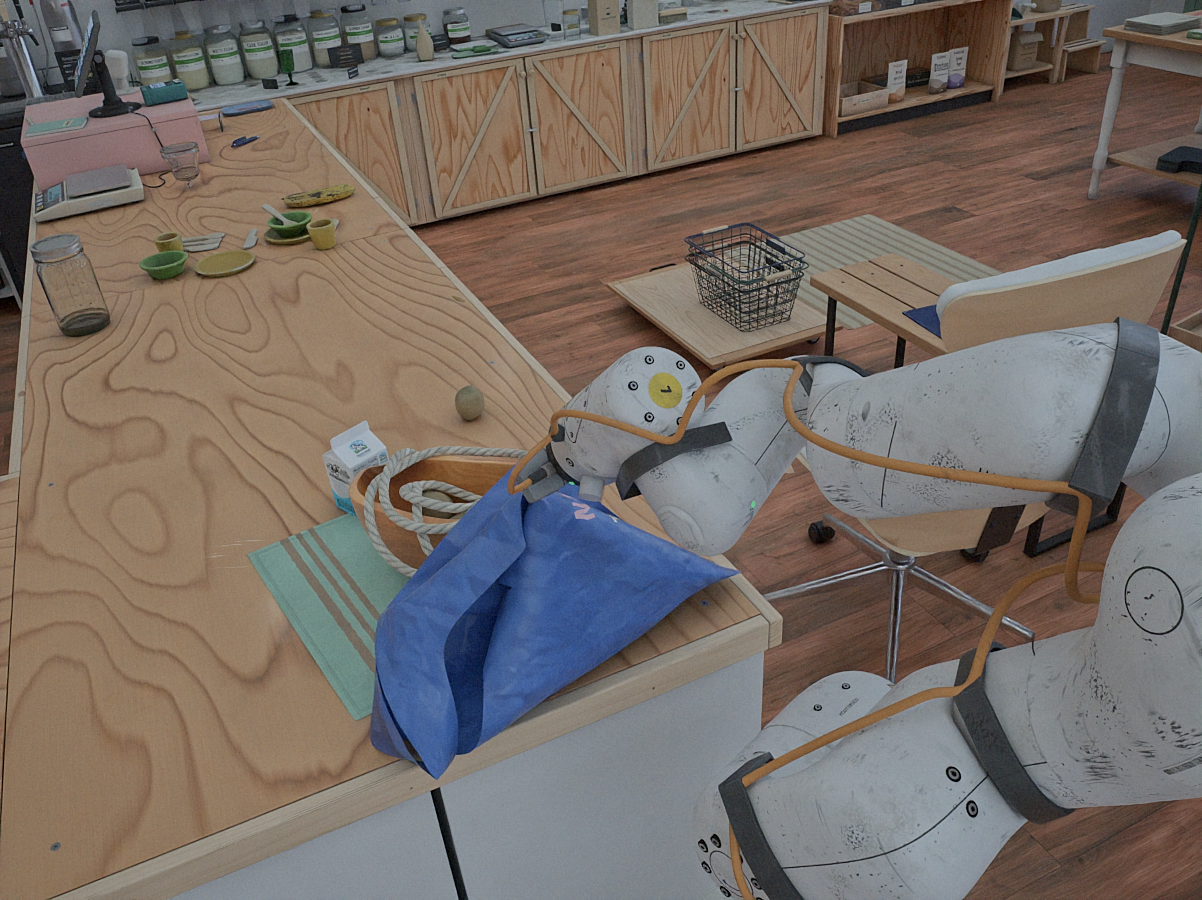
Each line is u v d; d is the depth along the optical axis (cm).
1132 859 184.4
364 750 95.5
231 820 89.7
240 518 129.9
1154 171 440.7
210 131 308.1
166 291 198.7
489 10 513.8
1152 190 474.2
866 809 47.4
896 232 450.4
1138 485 52.3
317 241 210.0
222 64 457.5
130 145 267.1
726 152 555.2
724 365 340.3
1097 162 459.9
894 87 596.0
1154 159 452.8
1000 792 49.4
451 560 94.9
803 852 51.0
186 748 97.3
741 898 58.3
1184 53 407.2
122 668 107.6
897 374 53.0
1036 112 597.6
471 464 116.4
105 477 141.0
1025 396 44.7
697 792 118.5
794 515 281.1
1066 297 153.8
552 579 94.0
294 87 446.7
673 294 387.7
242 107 330.5
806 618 245.8
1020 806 47.6
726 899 84.7
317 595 115.4
